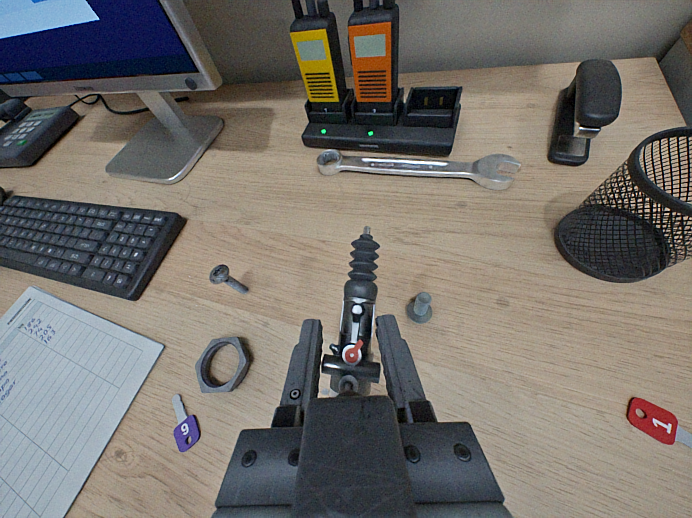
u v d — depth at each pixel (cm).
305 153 39.5
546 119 32.7
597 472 16.9
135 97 64.4
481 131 34.0
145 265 32.8
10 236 42.2
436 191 30.8
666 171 26.0
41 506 22.6
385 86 30.8
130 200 43.1
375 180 33.7
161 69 29.0
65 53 31.8
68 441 24.9
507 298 23.3
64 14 27.2
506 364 20.8
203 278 31.7
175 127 49.6
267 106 48.7
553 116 32.7
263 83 53.7
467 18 37.5
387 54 27.7
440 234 27.8
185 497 21.0
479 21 37.4
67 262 36.4
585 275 22.8
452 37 39.9
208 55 27.4
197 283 31.5
